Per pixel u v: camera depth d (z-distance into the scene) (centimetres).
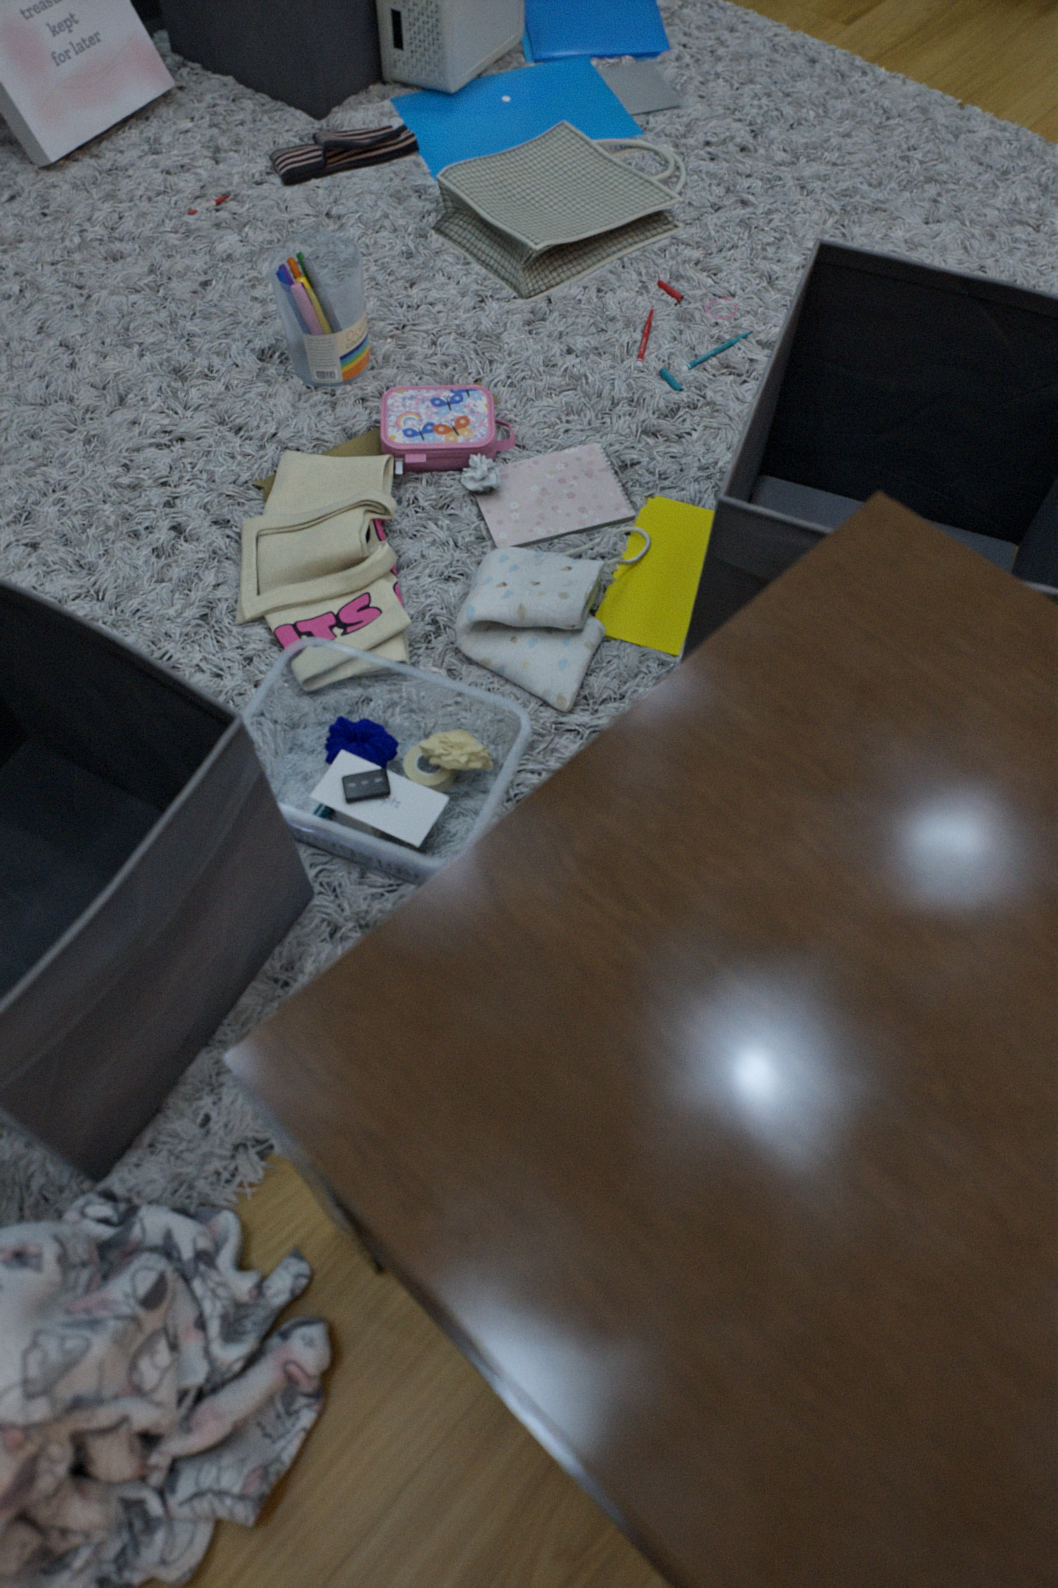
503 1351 58.2
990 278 117.7
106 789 124.6
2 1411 74.0
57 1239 85.5
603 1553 91.3
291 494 142.5
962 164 182.0
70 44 177.2
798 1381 57.5
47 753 126.8
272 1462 92.1
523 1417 81.6
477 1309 59.1
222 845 95.3
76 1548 87.5
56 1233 86.1
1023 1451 56.0
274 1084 65.0
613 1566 90.9
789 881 71.3
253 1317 97.2
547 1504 93.0
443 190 169.9
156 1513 88.8
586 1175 62.5
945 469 138.0
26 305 165.2
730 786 74.7
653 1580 90.4
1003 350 123.3
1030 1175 62.5
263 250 170.5
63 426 152.5
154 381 157.0
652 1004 67.3
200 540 142.5
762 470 147.2
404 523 143.4
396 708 129.7
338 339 150.2
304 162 179.9
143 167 181.8
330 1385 97.3
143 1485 89.5
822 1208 61.6
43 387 156.4
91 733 114.9
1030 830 73.1
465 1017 66.9
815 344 130.1
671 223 174.1
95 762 122.0
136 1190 103.7
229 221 174.4
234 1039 110.9
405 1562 91.0
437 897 70.8
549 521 143.2
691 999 67.5
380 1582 90.4
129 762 115.4
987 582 83.3
